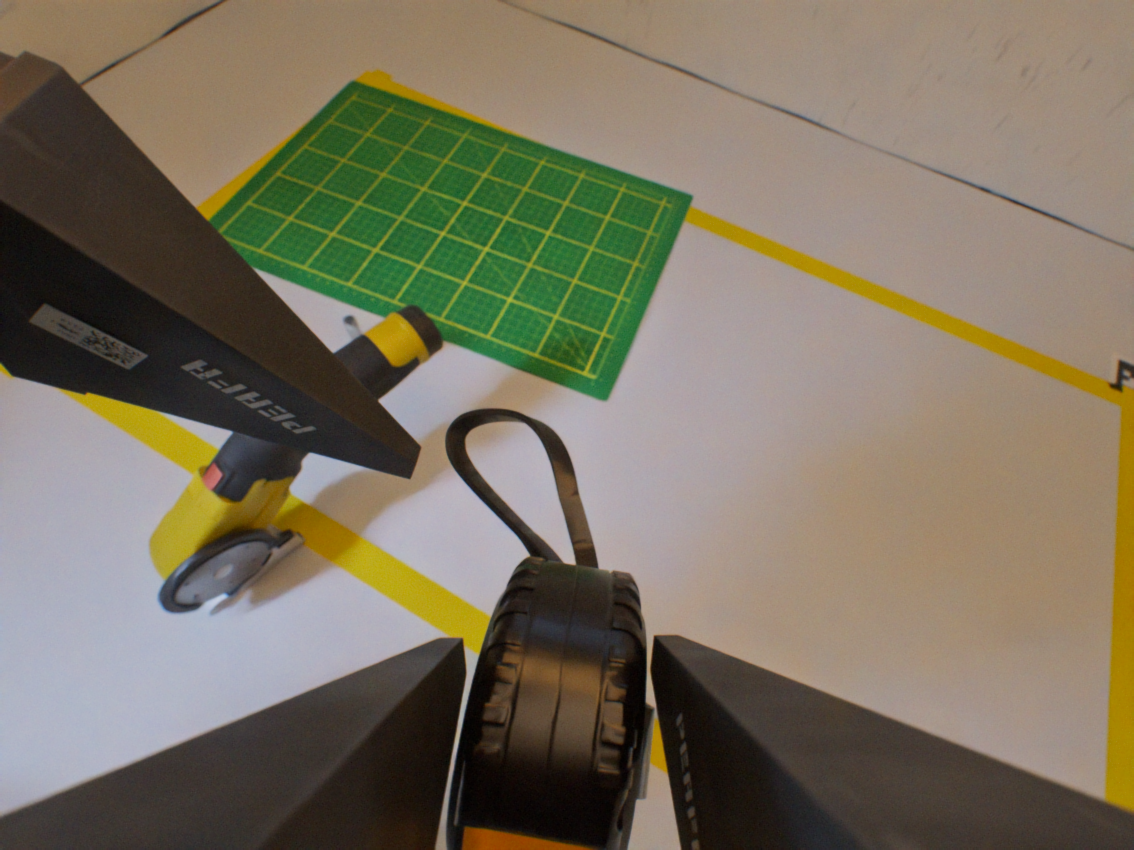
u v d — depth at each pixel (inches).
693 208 25.16
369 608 16.30
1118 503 20.05
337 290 21.29
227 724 2.40
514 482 18.46
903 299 23.71
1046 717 16.52
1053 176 25.86
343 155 24.67
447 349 20.62
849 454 20.04
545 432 6.80
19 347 4.38
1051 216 65.98
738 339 21.99
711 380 20.99
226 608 15.97
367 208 23.35
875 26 24.54
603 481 18.75
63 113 3.31
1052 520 19.52
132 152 3.61
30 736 14.22
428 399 19.60
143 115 24.88
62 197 3.24
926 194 27.01
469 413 7.17
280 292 21.14
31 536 16.41
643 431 19.75
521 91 27.98
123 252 3.47
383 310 21.05
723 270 23.60
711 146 27.28
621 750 3.75
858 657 16.85
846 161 27.64
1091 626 17.91
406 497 17.92
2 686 14.65
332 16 29.51
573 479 6.66
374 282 21.62
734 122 28.31
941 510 19.33
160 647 15.38
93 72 25.76
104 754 14.18
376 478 18.12
